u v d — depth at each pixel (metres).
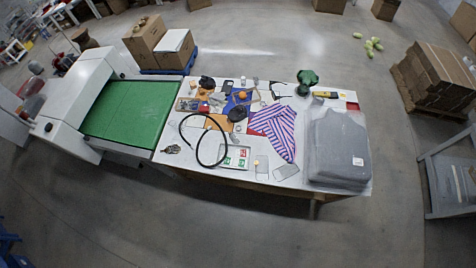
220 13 3.307
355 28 2.442
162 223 1.568
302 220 1.346
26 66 4.832
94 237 1.582
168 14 3.753
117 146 1.252
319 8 2.761
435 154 1.041
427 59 1.180
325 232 1.244
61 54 3.228
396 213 1.117
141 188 1.789
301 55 2.309
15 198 2.030
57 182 2.029
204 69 2.507
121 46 3.424
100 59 1.420
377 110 1.664
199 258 1.353
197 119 1.248
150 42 2.148
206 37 2.925
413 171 1.233
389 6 2.176
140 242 1.501
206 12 3.437
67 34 5.064
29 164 2.323
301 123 1.079
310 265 1.139
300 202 1.427
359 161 0.744
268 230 1.370
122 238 1.543
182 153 1.140
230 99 1.281
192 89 1.401
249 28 2.848
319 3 2.678
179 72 2.394
